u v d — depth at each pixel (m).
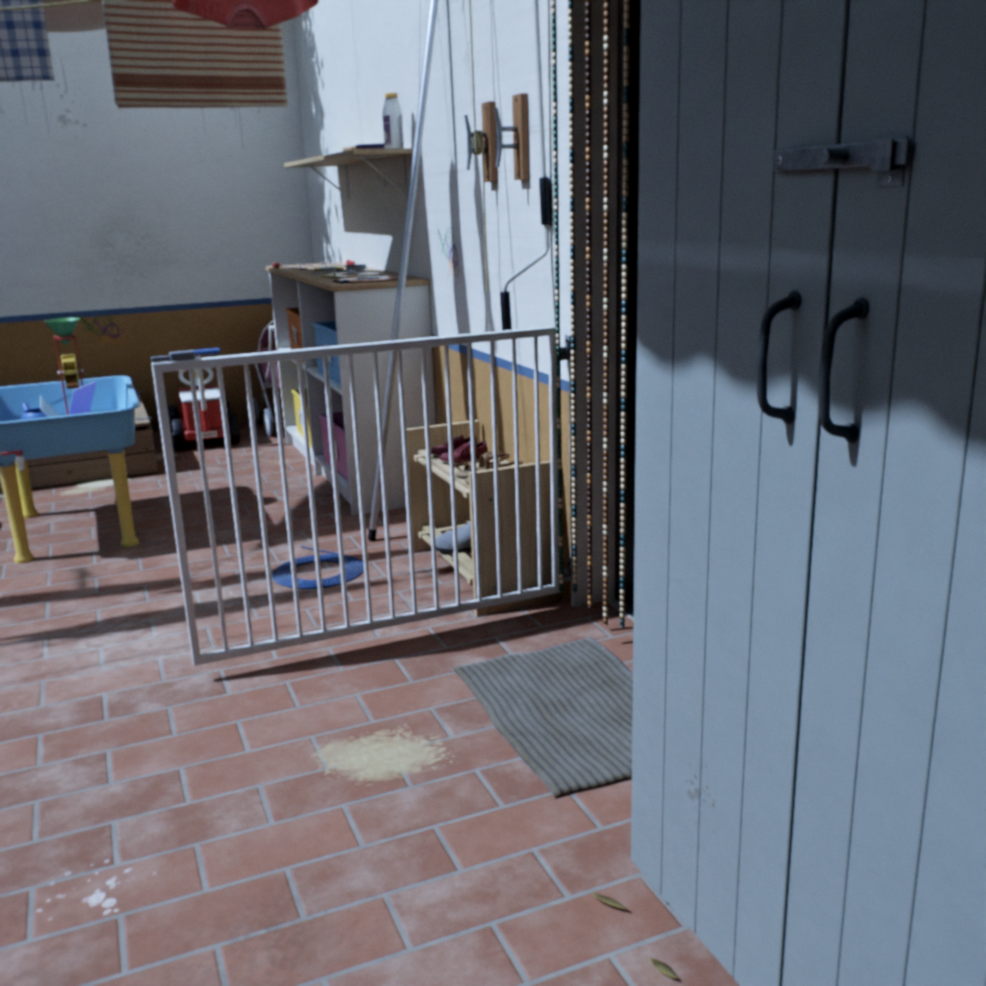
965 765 0.930
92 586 3.043
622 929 1.556
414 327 3.534
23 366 4.770
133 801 1.935
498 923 1.578
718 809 1.355
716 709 1.322
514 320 2.865
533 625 2.660
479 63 2.832
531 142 2.594
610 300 2.556
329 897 1.650
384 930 1.571
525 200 2.679
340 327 3.429
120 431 3.232
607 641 2.550
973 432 0.866
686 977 1.457
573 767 1.981
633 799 1.593
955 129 0.838
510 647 2.536
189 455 4.593
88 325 4.834
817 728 1.128
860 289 0.967
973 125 0.821
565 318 2.559
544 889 1.651
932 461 0.914
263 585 3.004
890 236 0.922
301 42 4.742
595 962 1.491
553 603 2.798
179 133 4.768
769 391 1.121
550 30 2.409
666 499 1.364
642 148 1.292
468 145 2.793
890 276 0.929
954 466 0.891
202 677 2.433
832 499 1.049
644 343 1.358
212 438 4.911
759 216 1.093
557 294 2.487
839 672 1.079
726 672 1.287
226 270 5.020
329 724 2.194
